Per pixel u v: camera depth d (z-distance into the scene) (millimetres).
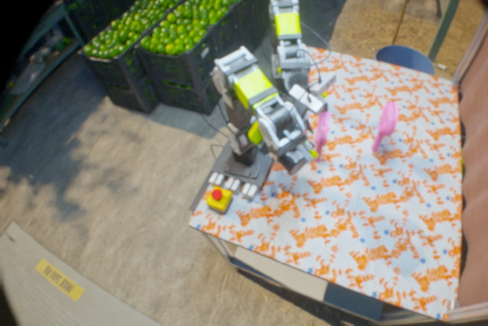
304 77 689
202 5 1987
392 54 1604
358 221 818
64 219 1761
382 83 1136
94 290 1478
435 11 2753
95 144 2110
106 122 2230
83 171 1968
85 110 2349
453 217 800
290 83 694
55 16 2268
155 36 1806
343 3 3058
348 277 735
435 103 1059
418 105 1057
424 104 1059
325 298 1190
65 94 2530
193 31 1754
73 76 2693
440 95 1084
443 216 804
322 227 816
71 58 2924
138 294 1470
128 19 2005
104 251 1617
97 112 2314
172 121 2168
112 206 1784
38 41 2718
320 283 1225
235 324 1363
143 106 2141
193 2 2094
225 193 839
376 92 1108
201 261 1547
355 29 2720
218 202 824
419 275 721
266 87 544
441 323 1284
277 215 847
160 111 2243
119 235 1668
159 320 1393
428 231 784
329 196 869
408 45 2506
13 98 2256
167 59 1811
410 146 951
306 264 762
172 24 2038
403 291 703
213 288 1465
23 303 1403
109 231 1687
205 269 1522
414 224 799
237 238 816
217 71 599
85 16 2617
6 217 1799
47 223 1749
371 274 734
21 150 2172
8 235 1685
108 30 1975
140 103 2119
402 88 1114
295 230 817
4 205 1862
